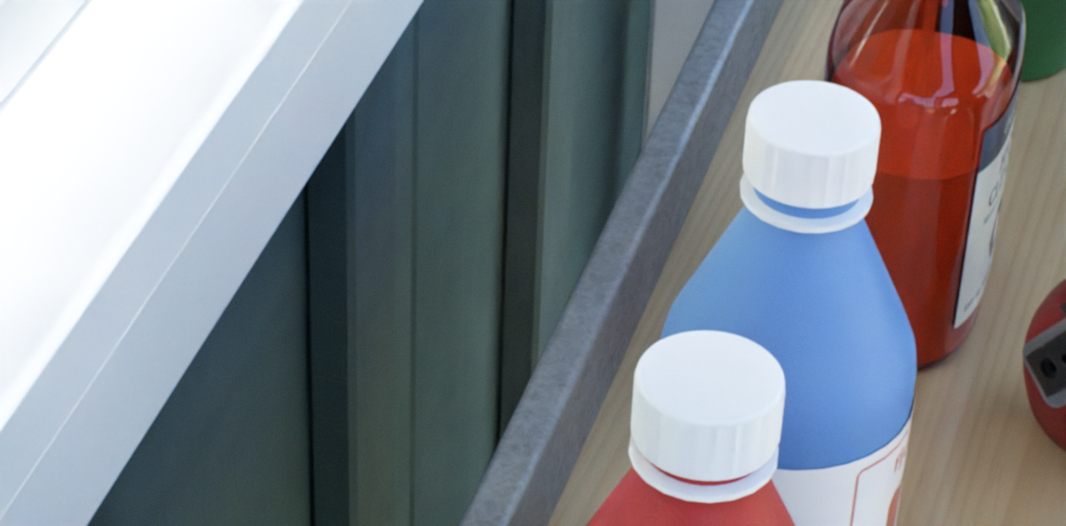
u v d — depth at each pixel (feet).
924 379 3.030
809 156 2.165
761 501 1.992
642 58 5.077
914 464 2.920
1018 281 3.173
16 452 2.172
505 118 4.174
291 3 2.610
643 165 3.100
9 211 2.334
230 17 2.580
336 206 3.286
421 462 4.106
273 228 2.855
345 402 3.460
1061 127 3.420
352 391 3.452
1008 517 2.859
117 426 2.533
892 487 2.358
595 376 2.898
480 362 4.337
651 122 4.869
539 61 4.098
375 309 3.462
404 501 4.055
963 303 3.004
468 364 4.264
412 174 3.760
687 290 2.321
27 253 2.290
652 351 1.972
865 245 2.253
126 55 2.525
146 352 2.568
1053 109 3.451
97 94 2.475
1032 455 2.936
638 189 3.064
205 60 2.522
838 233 2.226
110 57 2.522
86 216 2.332
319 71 2.896
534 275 4.329
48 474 2.392
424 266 3.896
